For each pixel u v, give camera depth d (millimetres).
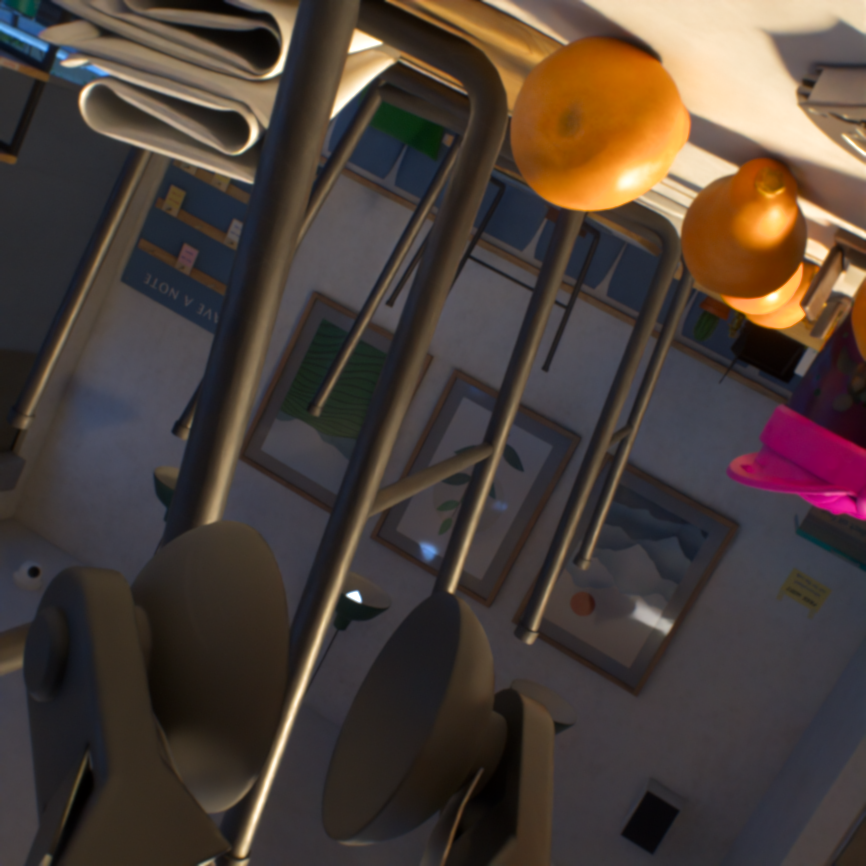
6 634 330
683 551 4106
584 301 4127
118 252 4597
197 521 399
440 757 153
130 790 125
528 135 444
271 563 149
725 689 4127
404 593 4442
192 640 143
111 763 127
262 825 3727
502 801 161
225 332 381
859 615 3969
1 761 3406
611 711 4256
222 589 145
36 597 4389
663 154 438
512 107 833
